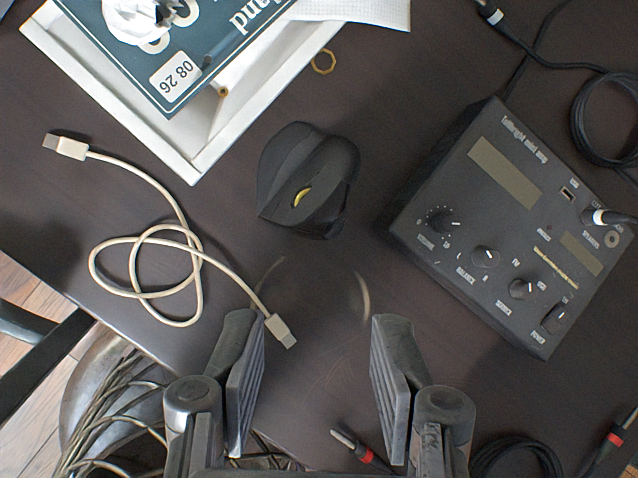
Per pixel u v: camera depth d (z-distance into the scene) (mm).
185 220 434
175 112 413
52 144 408
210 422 112
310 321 461
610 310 516
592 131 501
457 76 472
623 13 500
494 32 476
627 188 512
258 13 419
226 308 447
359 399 474
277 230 451
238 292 448
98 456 620
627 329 522
